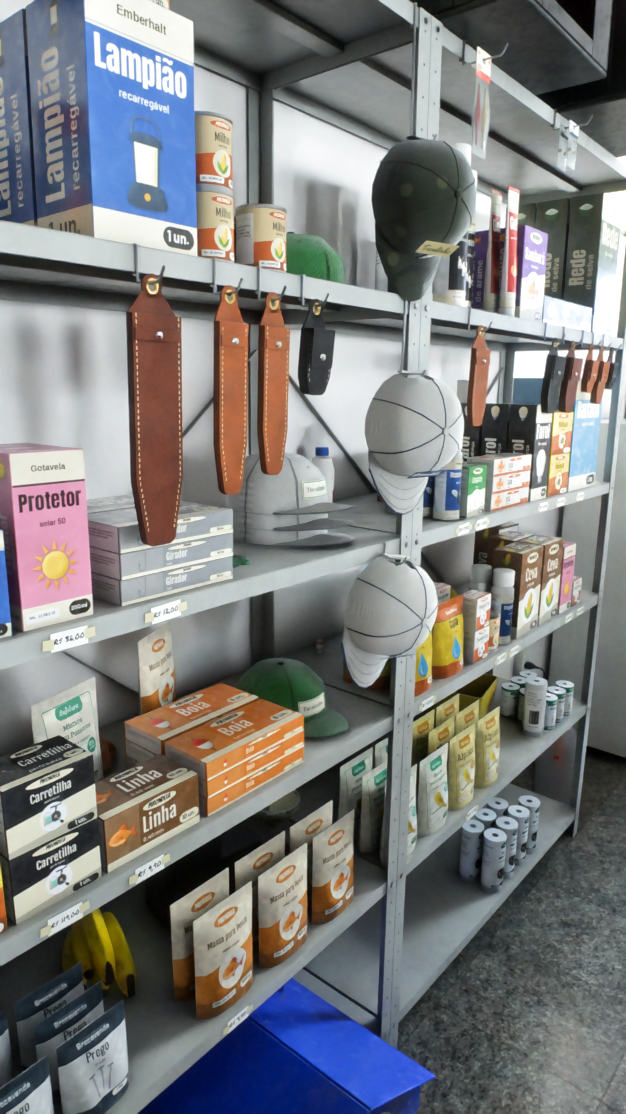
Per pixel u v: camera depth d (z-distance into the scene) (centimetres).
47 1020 100.8
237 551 122.2
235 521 130.3
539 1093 157.0
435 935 190.5
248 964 122.9
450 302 140.9
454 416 121.9
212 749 110.4
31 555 80.0
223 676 161.1
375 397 123.2
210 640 156.3
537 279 165.5
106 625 87.4
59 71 79.0
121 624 89.1
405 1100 137.9
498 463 164.3
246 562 112.7
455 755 175.6
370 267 178.8
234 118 139.4
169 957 130.2
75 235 76.6
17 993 121.5
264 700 128.1
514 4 113.7
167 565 94.9
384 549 130.9
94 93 77.1
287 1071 130.7
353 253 173.0
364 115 161.7
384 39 123.0
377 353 186.5
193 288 111.1
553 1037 171.1
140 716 121.1
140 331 80.2
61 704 106.2
